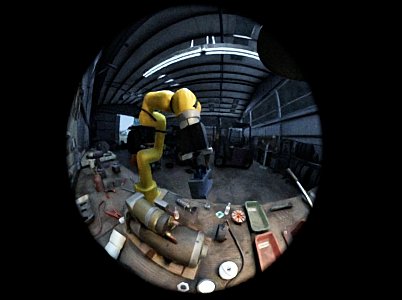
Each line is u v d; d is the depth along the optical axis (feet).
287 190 3.345
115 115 21.002
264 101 12.455
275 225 0.408
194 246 0.310
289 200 0.629
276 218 0.508
